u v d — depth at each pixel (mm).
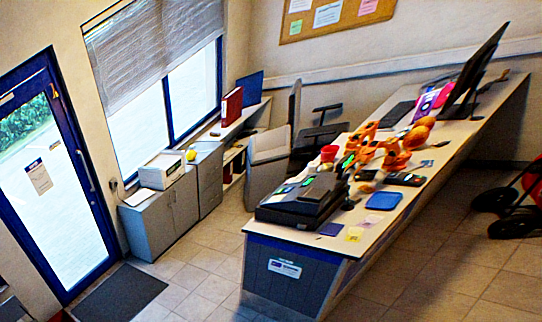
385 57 2425
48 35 1988
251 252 2009
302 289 1878
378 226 1503
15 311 2771
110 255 3526
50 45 2048
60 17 1978
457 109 2002
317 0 2498
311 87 2935
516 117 2132
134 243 3354
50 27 1972
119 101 2563
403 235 2325
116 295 3254
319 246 1572
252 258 2041
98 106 2449
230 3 2722
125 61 2427
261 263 2006
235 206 3413
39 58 2071
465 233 2138
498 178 2308
